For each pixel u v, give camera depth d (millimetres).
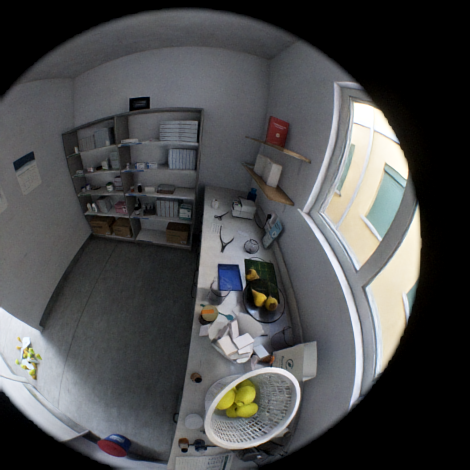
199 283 757
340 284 312
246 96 850
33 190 904
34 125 531
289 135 664
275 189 840
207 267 833
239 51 406
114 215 1846
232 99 913
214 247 949
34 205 970
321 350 296
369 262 210
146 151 1437
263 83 672
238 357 401
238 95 863
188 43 384
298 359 290
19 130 372
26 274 913
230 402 248
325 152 380
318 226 553
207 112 1069
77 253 1870
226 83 783
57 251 1446
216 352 504
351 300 254
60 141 1033
